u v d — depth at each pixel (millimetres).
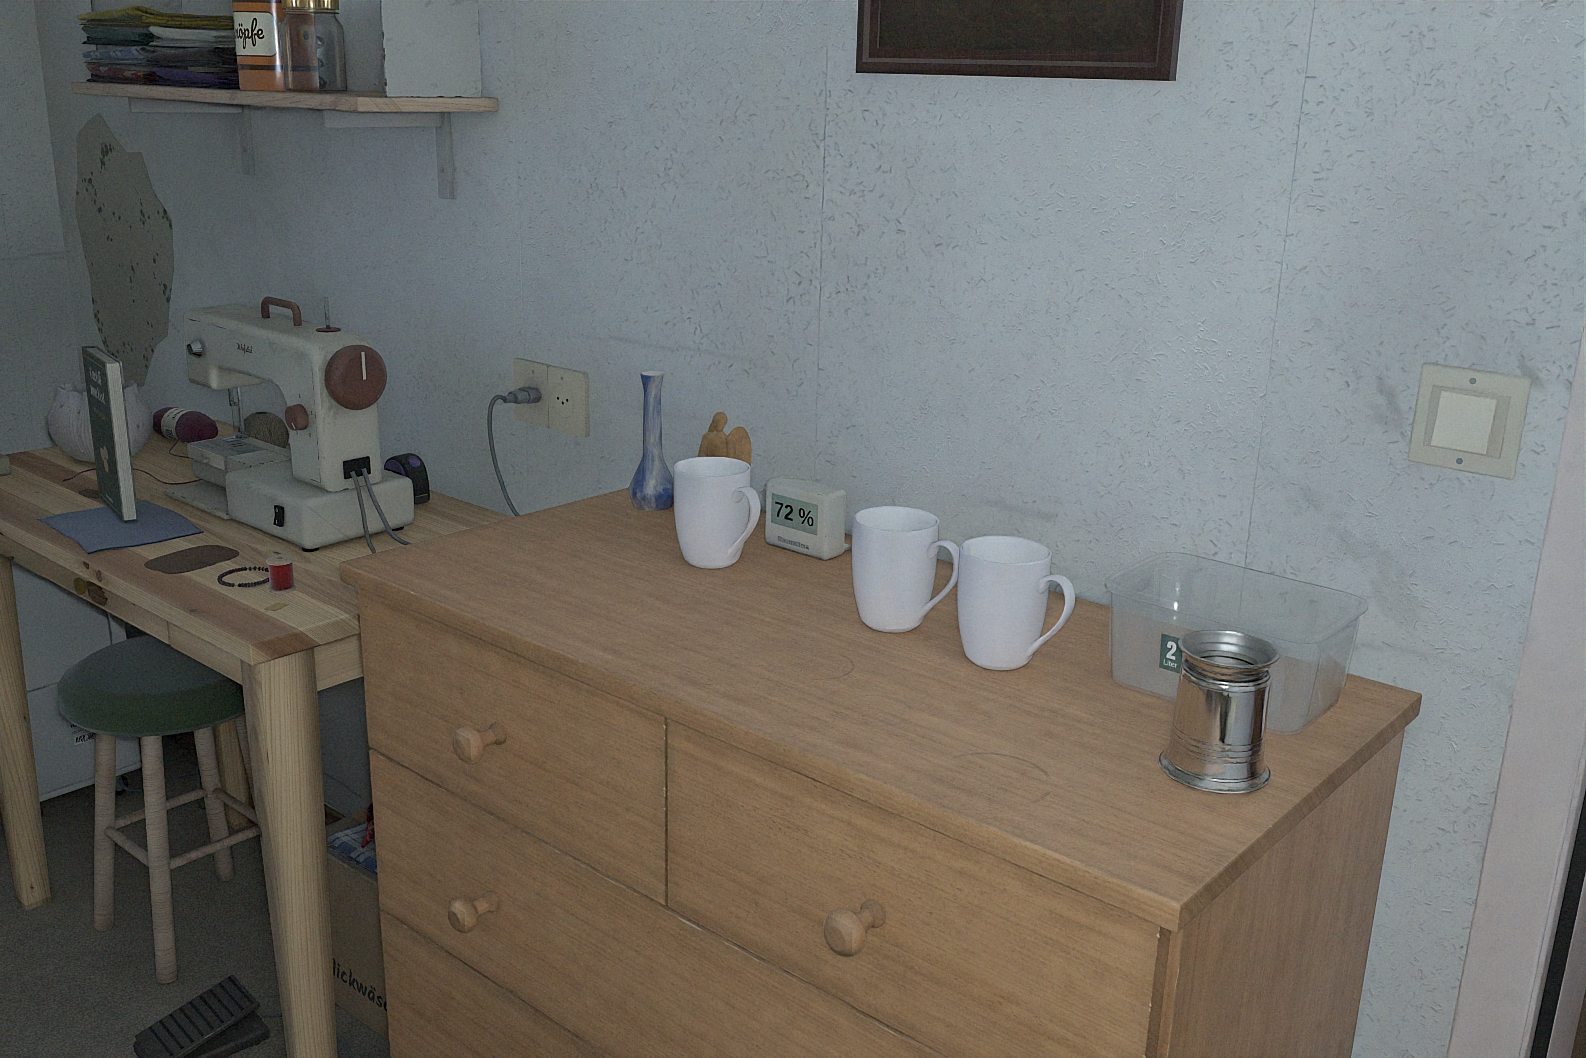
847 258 1595
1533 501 1184
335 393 1823
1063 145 1394
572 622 1366
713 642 1327
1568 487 1157
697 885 1254
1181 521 1396
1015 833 1005
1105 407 1424
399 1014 1656
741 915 1224
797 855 1162
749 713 1182
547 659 1310
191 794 2408
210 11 2341
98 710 2097
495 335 2033
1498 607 1219
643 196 1783
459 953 1540
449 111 1863
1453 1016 1321
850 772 1091
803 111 1592
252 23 1903
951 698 1221
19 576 2516
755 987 1231
